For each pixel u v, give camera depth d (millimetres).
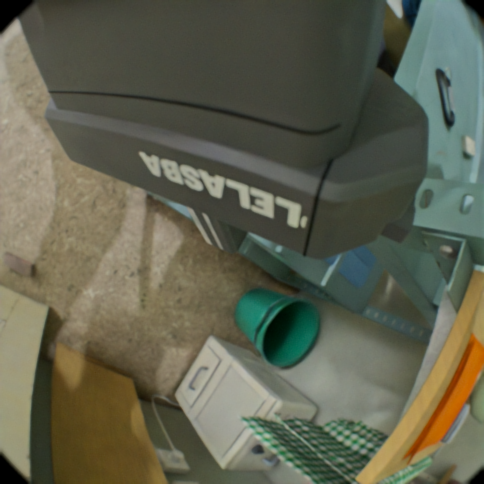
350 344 957
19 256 702
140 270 922
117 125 60
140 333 952
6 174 636
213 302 1077
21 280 713
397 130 54
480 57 390
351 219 54
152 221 917
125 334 924
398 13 547
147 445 632
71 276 805
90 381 740
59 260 777
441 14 281
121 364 929
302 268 666
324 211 51
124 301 908
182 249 984
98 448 501
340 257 711
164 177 68
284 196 53
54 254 766
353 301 787
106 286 870
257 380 822
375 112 56
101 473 426
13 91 580
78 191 778
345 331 1002
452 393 154
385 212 56
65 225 773
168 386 1037
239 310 1096
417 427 141
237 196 60
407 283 300
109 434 579
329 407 871
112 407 698
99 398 696
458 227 147
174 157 58
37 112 650
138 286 926
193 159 56
